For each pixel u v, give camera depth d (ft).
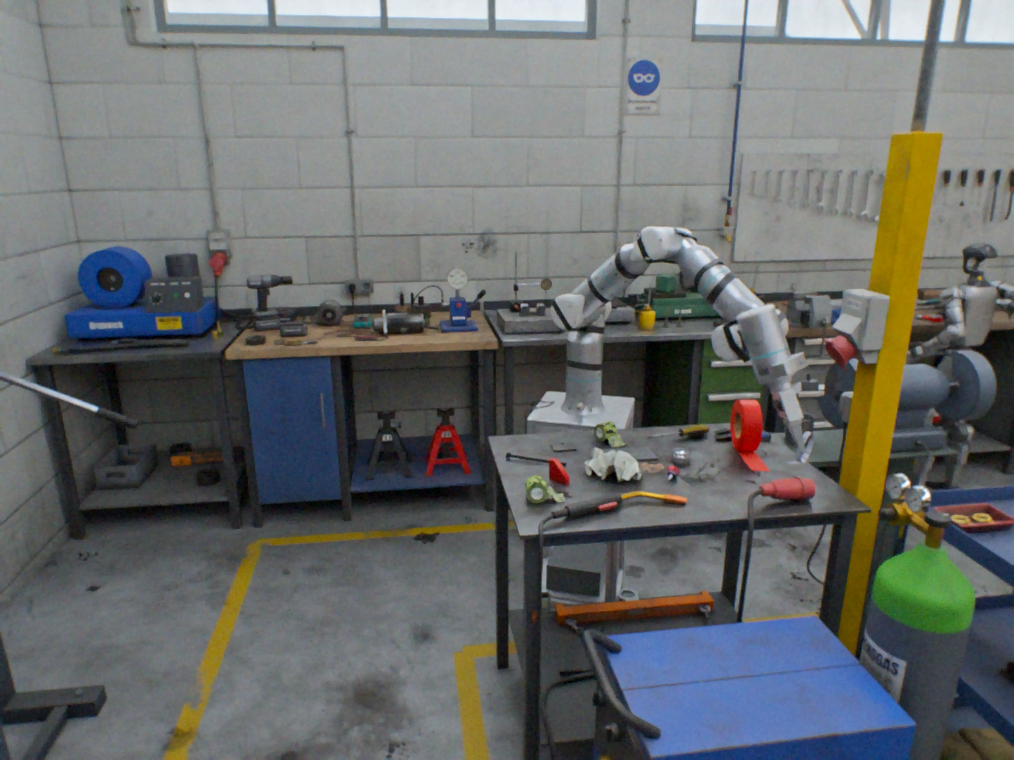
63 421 10.457
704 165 12.876
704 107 12.570
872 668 4.816
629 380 13.923
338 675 7.977
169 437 12.979
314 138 11.836
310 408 10.736
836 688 4.600
